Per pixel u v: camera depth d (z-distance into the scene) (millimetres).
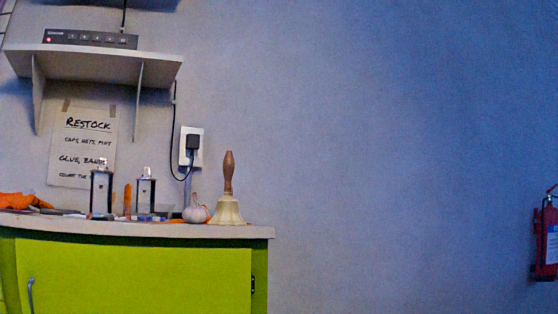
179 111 1240
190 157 1187
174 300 754
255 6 1388
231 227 799
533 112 1964
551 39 2220
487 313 1647
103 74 1078
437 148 1625
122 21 1187
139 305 726
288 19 1432
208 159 1256
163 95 1226
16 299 638
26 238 668
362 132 1488
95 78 1108
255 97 1344
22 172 1027
